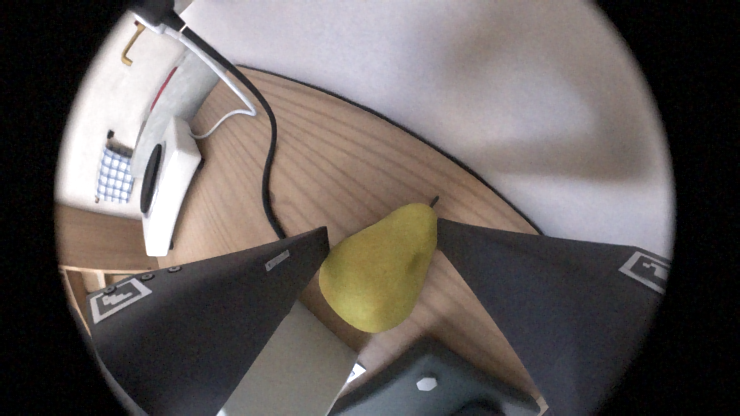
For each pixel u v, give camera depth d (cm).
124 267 30.2
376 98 14.8
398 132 16.1
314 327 13.9
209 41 19.8
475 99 7.7
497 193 14.1
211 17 9.8
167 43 22.3
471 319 12.3
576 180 5.5
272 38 12.6
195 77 25.3
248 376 6.1
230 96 25.5
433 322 13.1
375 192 15.8
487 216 13.2
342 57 11.4
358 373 13.4
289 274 6.4
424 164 15.1
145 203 17.4
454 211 14.0
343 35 8.8
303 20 8.5
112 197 28.8
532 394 7.8
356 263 9.1
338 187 16.7
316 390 8.0
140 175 24.6
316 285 16.0
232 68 9.8
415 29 5.8
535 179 8.6
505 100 6.2
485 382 8.6
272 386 6.5
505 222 12.7
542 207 9.8
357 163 16.6
